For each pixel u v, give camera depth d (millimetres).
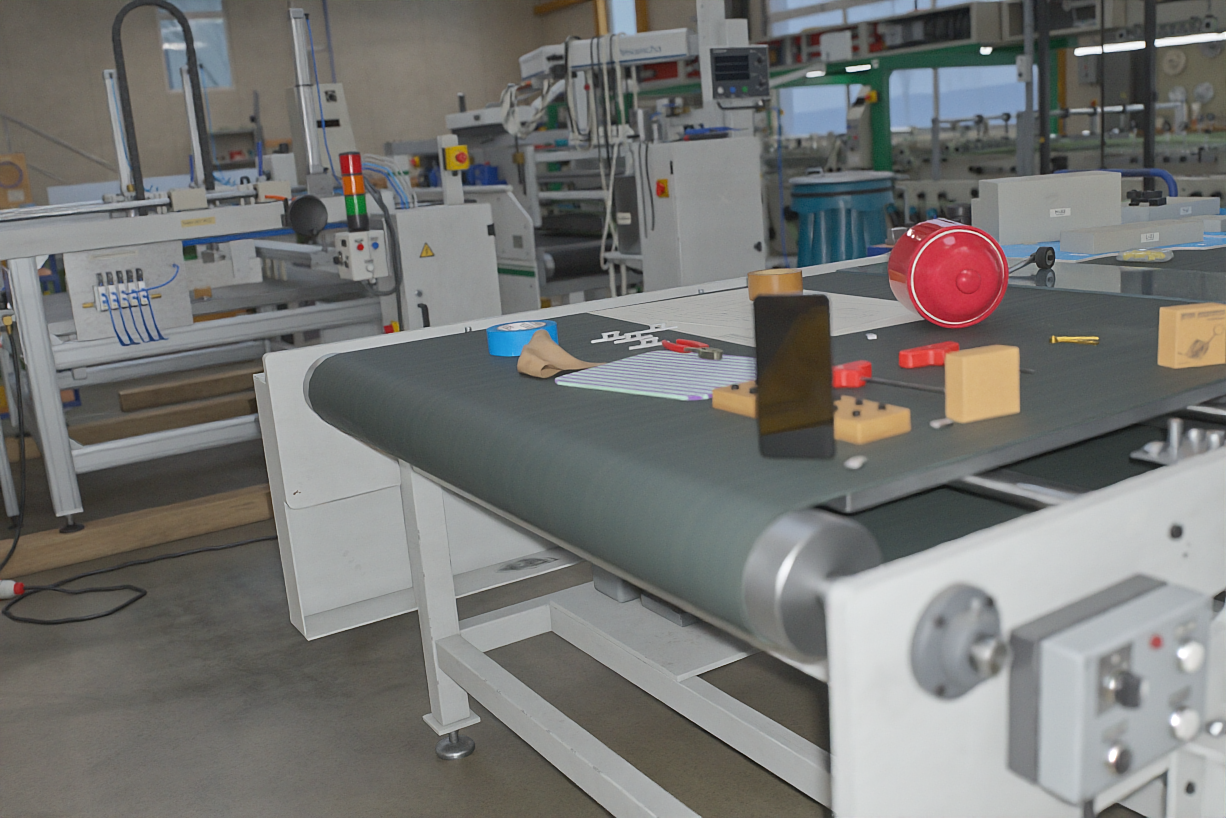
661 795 1634
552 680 2601
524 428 1359
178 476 4647
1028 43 7156
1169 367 1386
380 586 2334
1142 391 1281
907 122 12422
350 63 17491
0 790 2284
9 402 5079
